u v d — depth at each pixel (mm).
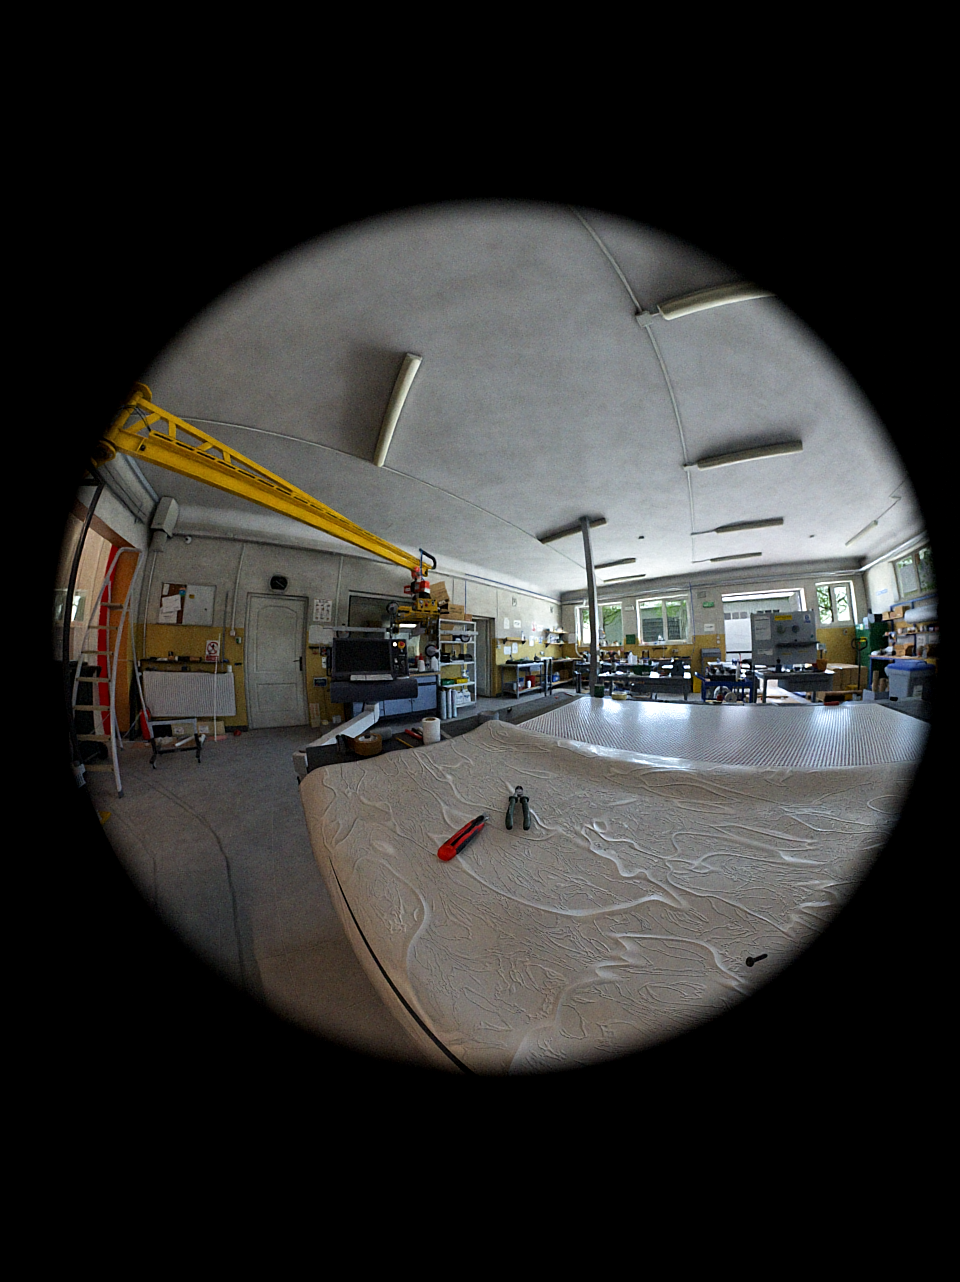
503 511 3141
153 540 1073
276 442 1293
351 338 658
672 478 2021
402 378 1028
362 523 3163
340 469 1937
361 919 162
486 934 166
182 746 1235
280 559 2666
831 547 1939
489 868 288
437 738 887
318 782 483
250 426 991
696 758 555
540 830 385
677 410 1149
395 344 791
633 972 81
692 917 123
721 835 246
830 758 251
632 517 3034
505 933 167
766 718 684
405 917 180
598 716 1157
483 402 1382
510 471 2284
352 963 299
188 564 1627
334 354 730
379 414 1371
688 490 2148
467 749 816
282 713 2681
